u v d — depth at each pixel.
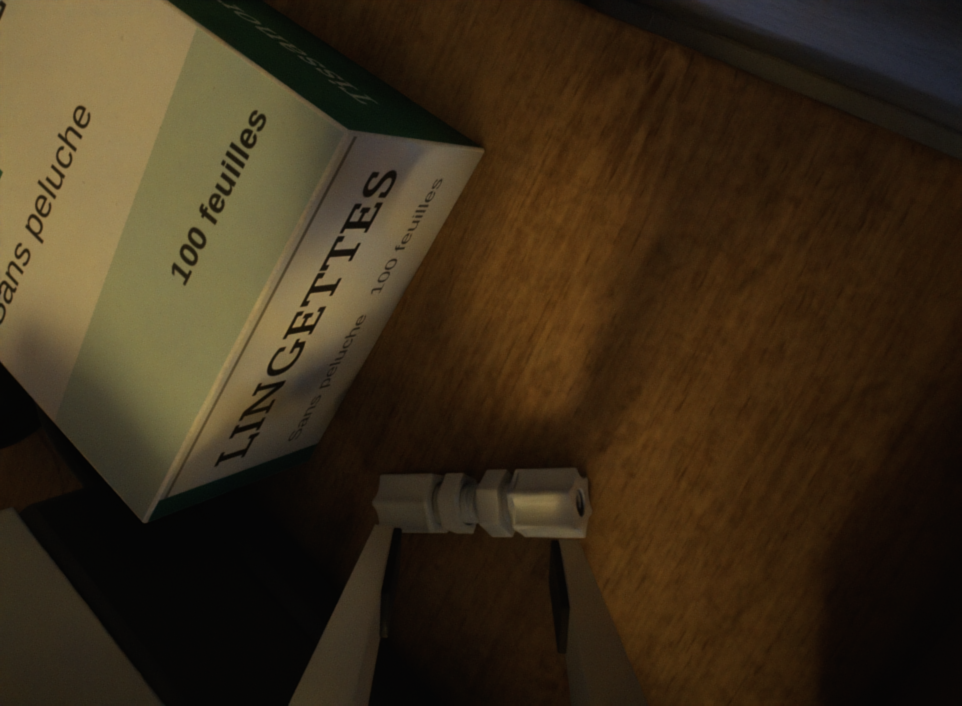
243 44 0.245
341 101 0.242
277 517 0.319
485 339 0.281
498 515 0.259
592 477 0.263
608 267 0.262
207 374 0.238
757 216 0.242
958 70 0.529
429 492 0.272
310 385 0.279
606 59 0.263
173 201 0.244
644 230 0.257
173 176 0.244
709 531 0.247
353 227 0.245
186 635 0.249
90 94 0.261
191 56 0.242
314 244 0.234
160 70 0.247
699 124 0.250
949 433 0.219
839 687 0.230
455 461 0.285
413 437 0.293
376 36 0.302
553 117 0.271
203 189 0.239
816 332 0.234
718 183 0.247
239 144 0.233
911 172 0.224
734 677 0.243
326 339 0.270
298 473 0.315
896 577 0.224
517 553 0.274
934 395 0.221
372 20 0.303
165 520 0.283
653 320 0.255
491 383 0.279
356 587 0.210
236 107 0.234
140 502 0.249
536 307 0.273
